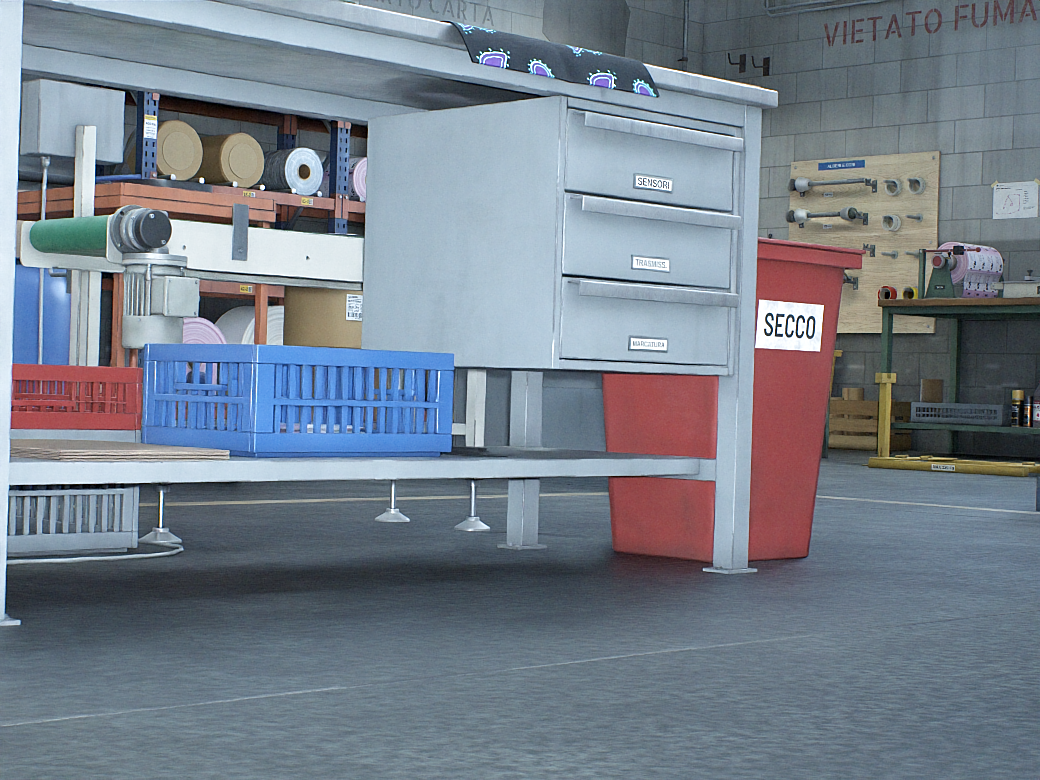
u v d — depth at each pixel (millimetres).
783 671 2253
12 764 1585
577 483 6572
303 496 5362
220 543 3759
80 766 1585
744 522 3485
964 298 10746
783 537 3771
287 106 3414
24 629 2417
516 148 3212
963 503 6051
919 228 11891
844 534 4527
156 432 3099
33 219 6050
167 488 3744
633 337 3278
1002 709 2024
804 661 2343
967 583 3407
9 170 2445
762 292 3659
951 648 2509
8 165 2443
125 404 3496
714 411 3638
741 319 3466
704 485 3662
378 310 3452
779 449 3738
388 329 3432
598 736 1794
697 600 2993
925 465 8690
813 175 12467
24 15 2810
